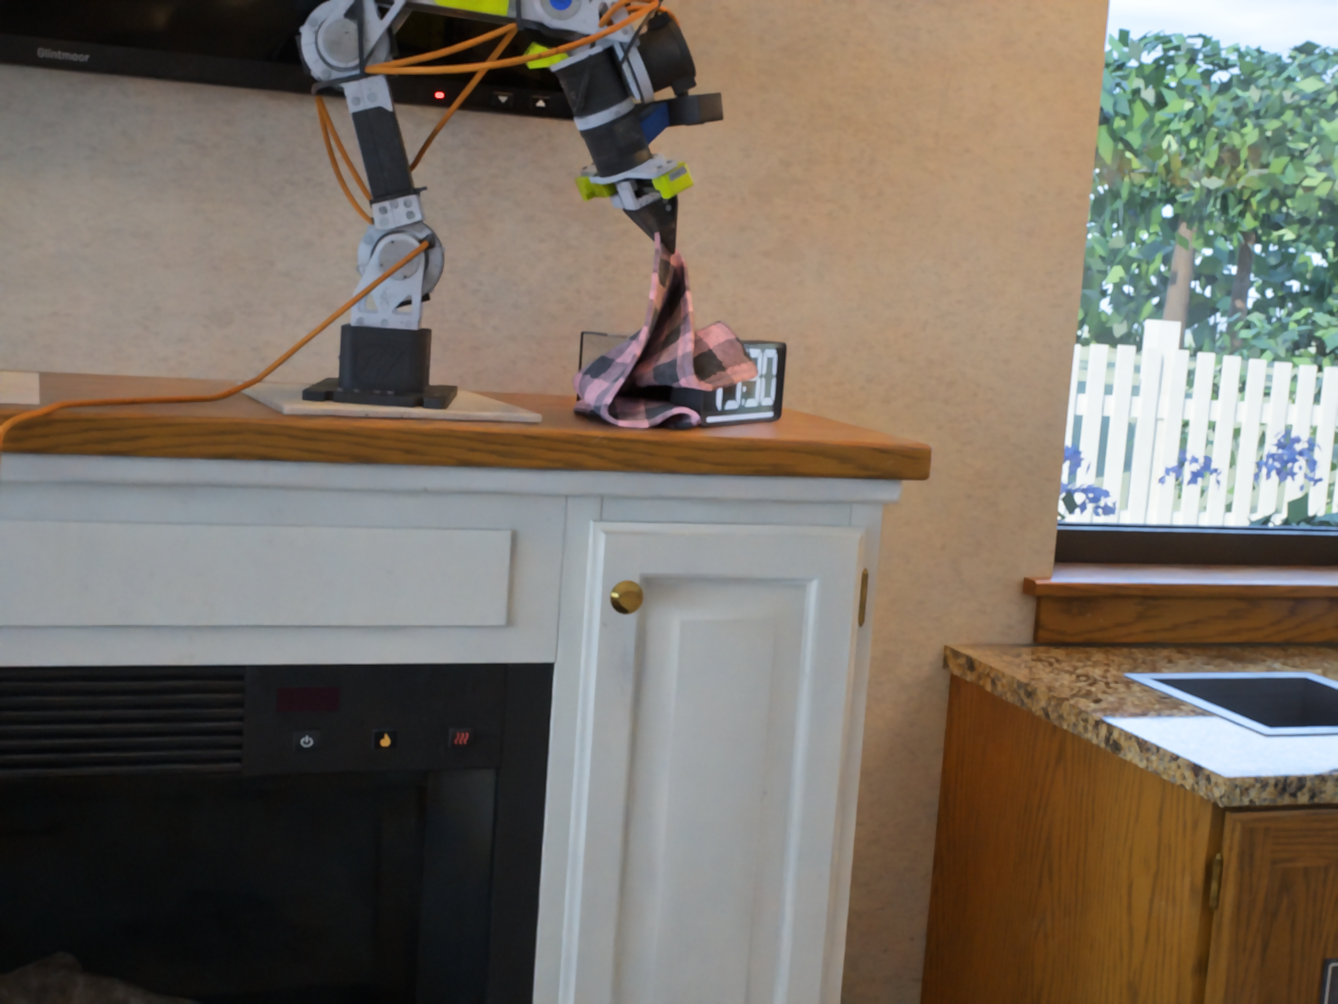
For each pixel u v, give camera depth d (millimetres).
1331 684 2131
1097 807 1913
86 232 1820
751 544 1695
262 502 1560
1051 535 2242
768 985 1781
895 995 2267
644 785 1704
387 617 1605
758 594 1714
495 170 1947
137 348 1853
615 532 1651
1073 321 2207
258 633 1575
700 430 1691
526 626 1655
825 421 1898
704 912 1737
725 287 2053
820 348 2102
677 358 1681
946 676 2223
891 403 2143
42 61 1704
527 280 1976
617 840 1695
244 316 1883
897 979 2265
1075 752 1955
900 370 2140
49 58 1706
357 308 1649
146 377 1838
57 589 1509
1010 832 2080
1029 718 2046
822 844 1767
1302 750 1812
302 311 1902
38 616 1507
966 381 2171
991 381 2182
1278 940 1766
